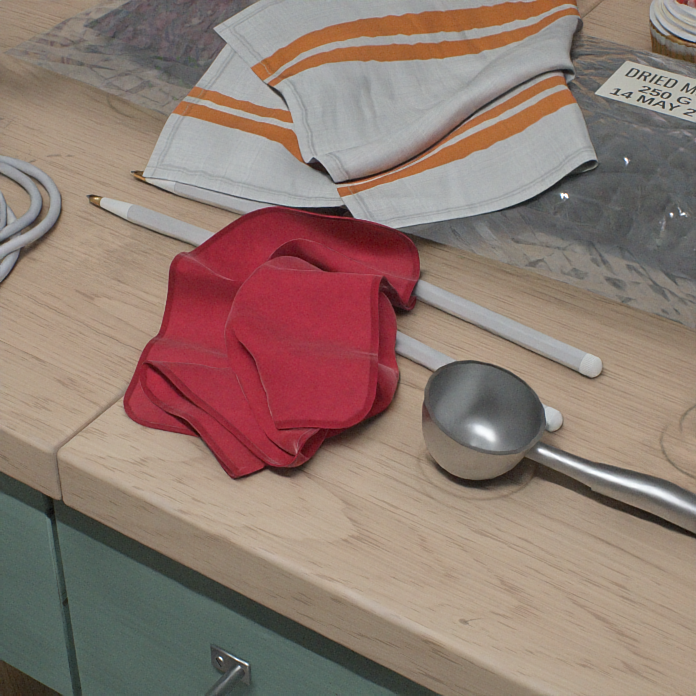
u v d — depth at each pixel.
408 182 0.909
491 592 0.705
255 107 0.974
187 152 0.945
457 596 0.703
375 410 0.791
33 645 0.910
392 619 0.696
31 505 0.834
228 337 0.797
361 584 0.709
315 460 0.770
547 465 0.745
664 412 0.797
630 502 0.731
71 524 0.822
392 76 1.011
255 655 0.789
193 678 0.832
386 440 0.781
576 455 0.773
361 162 0.928
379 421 0.792
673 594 0.704
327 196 0.920
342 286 0.807
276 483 0.758
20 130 0.999
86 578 0.841
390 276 0.847
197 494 0.752
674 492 0.724
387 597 0.703
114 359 0.828
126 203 0.921
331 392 0.767
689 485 0.757
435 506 0.746
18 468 0.801
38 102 1.025
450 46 1.047
